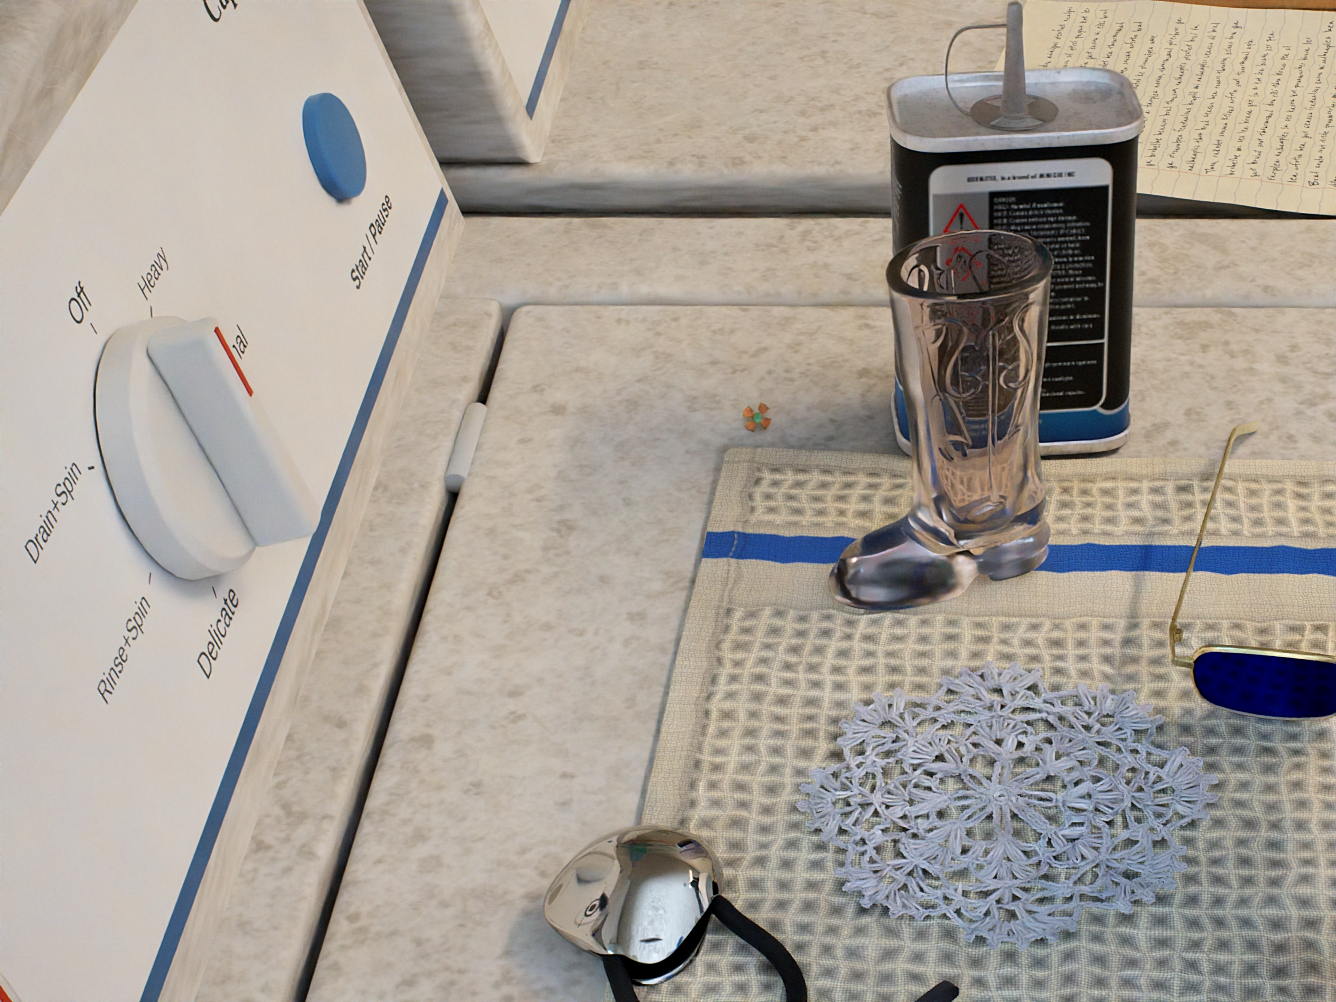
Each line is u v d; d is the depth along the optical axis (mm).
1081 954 634
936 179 752
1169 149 969
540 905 654
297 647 726
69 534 620
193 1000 629
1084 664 723
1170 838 663
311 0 838
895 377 819
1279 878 654
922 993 624
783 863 661
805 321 876
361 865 667
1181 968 630
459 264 909
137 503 643
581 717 712
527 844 672
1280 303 887
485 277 902
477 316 881
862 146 975
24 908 567
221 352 652
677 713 709
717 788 684
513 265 908
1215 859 660
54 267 641
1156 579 754
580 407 836
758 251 914
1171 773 684
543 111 986
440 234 906
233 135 758
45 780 586
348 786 694
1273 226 923
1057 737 696
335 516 770
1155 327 870
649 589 758
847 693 715
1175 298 888
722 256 911
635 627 744
